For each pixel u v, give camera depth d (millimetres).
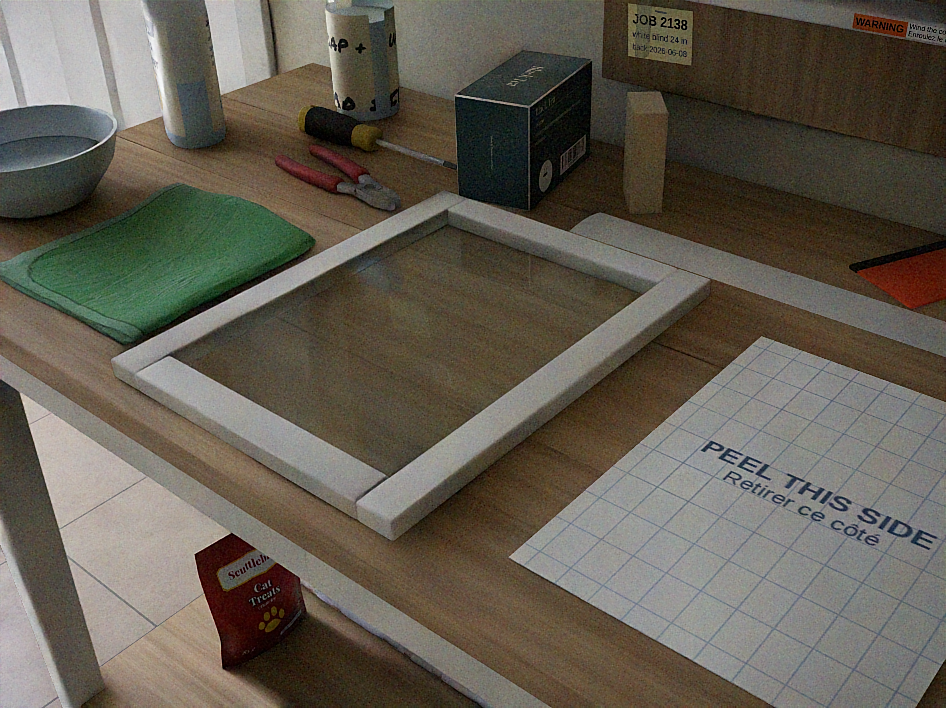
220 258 919
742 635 567
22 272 915
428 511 653
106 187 1074
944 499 651
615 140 1133
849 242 933
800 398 741
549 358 795
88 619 1758
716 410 732
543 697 565
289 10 1377
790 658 553
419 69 1273
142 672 1381
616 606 586
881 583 595
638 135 949
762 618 576
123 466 2088
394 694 1341
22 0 1804
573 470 687
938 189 932
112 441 893
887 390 746
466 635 588
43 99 1905
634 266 875
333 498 659
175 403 744
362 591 724
